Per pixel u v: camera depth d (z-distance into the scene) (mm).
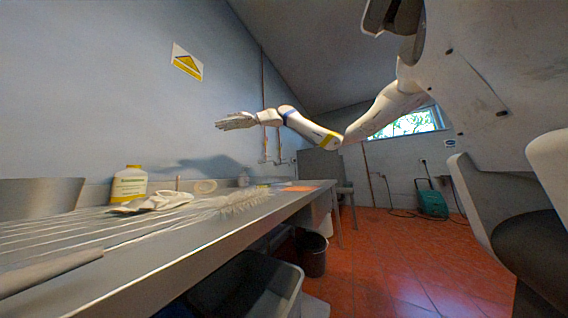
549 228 109
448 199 1909
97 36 439
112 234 152
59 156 350
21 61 325
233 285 604
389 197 2191
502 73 97
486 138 127
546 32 85
